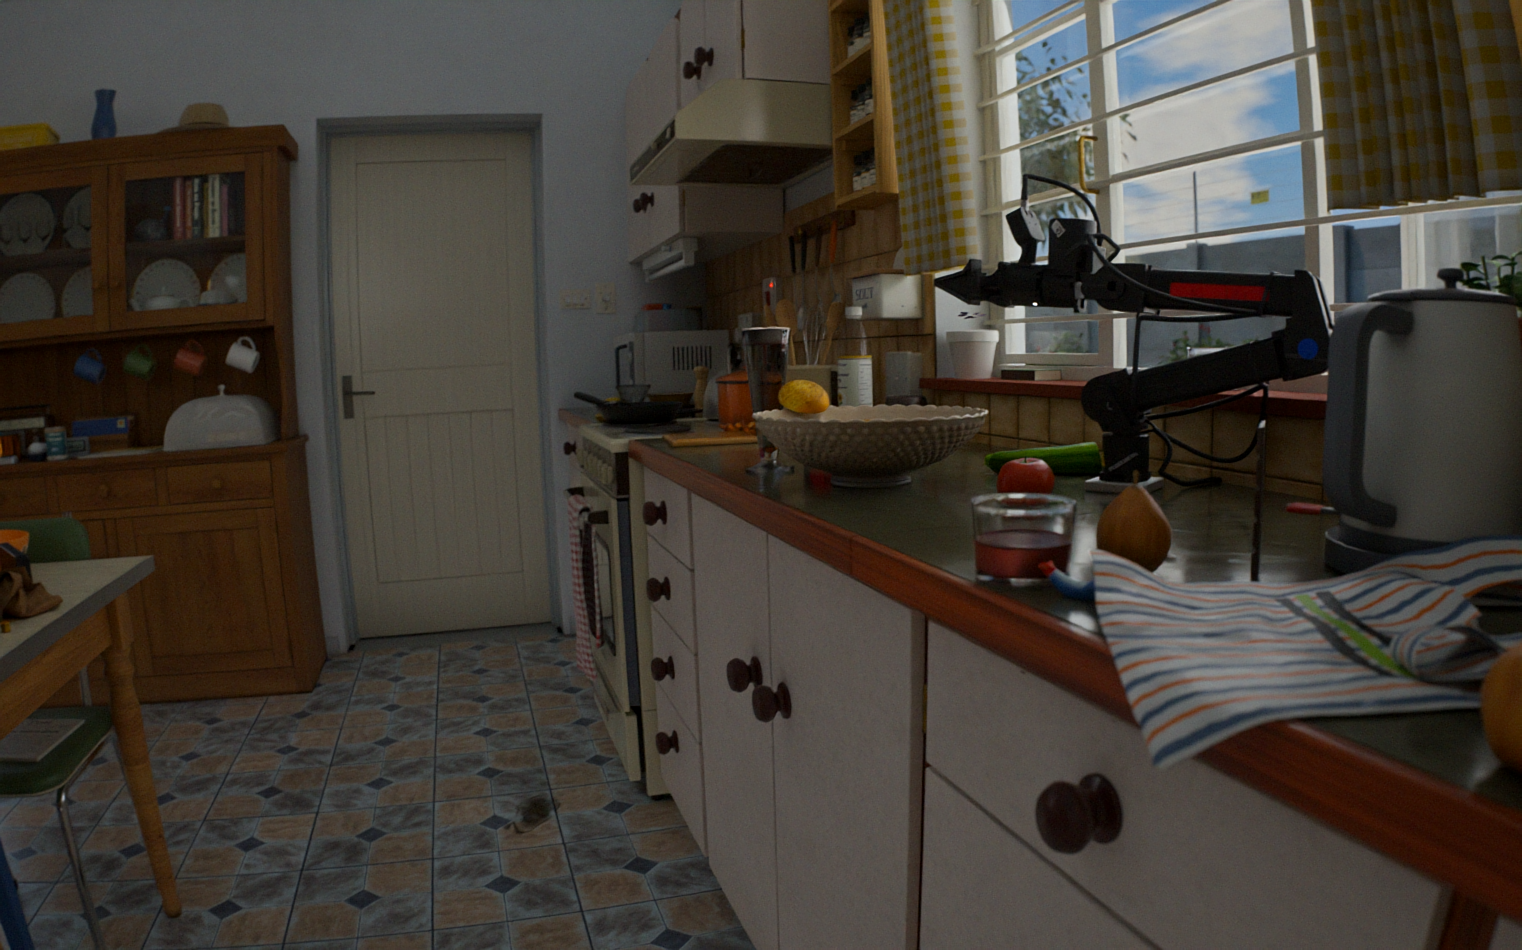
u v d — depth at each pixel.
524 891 1.848
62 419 2.984
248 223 2.907
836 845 1.108
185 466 2.800
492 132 3.558
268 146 2.893
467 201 3.588
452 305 3.624
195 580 2.856
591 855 2.007
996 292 1.238
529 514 3.815
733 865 1.608
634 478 2.138
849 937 1.083
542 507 3.829
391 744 2.608
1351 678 0.448
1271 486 1.134
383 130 3.399
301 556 3.079
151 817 1.598
